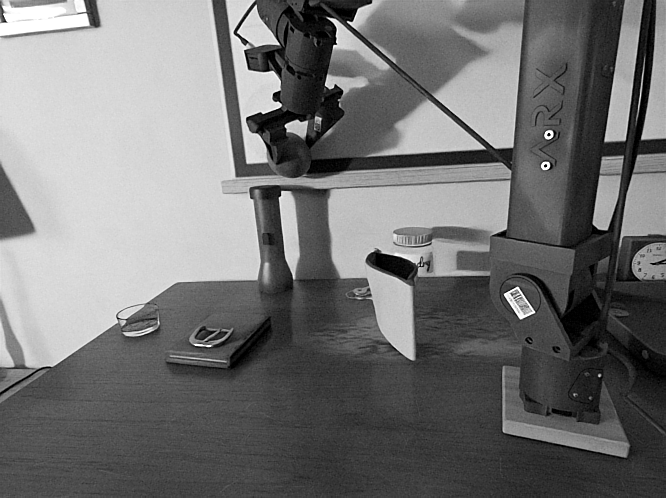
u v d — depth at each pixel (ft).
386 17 1.941
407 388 1.266
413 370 1.362
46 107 2.333
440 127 2.061
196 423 1.168
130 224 2.493
